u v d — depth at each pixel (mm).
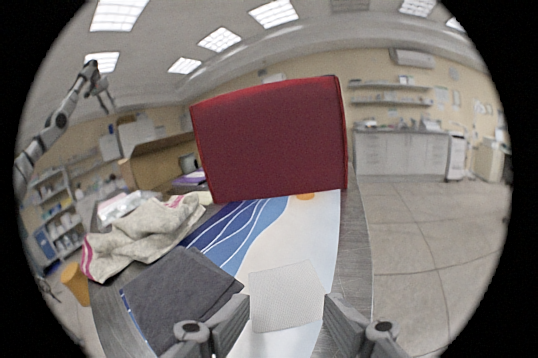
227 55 2149
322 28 1417
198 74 2584
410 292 459
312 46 1800
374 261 847
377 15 803
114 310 72
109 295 90
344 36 1394
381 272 730
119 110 2139
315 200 284
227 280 135
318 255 158
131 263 164
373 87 1854
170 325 76
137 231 178
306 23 1385
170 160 734
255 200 335
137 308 82
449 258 424
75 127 1279
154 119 3196
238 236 223
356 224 190
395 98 1640
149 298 102
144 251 169
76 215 1228
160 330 68
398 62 1301
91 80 240
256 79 2792
